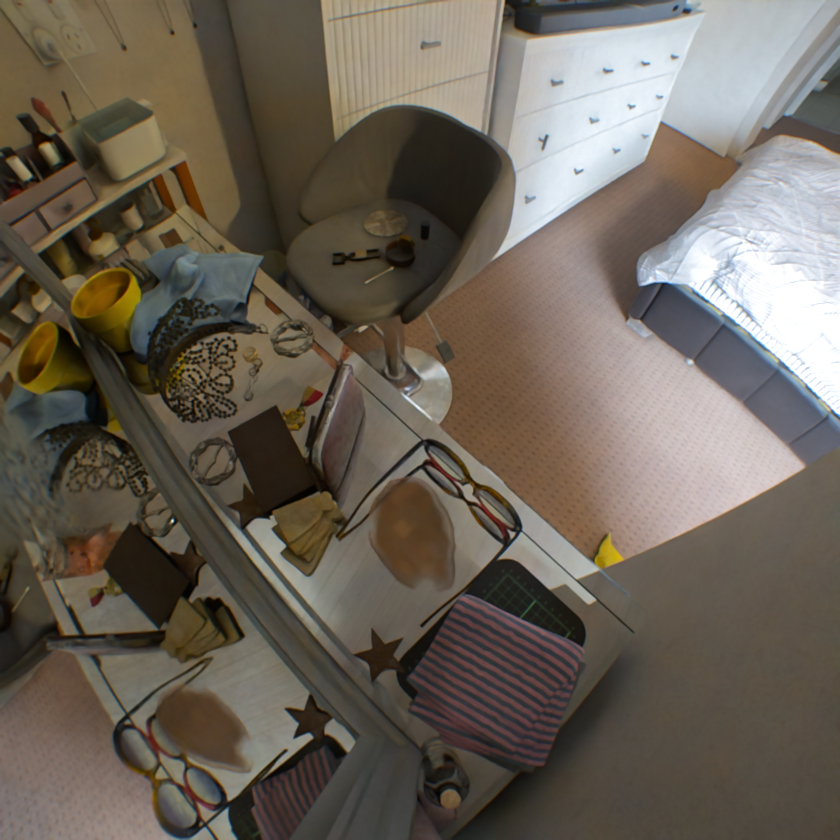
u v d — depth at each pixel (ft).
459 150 2.744
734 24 6.505
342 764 0.814
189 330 1.921
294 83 2.770
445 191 3.098
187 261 2.008
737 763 0.622
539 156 4.769
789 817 0.500
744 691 0.766
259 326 1.931
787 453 4.667
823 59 9.184
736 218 3.739
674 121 8.781
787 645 0.749
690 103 8.117
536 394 4.968
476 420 4.792
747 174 4.547
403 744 1.141
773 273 3.511
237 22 2.619
